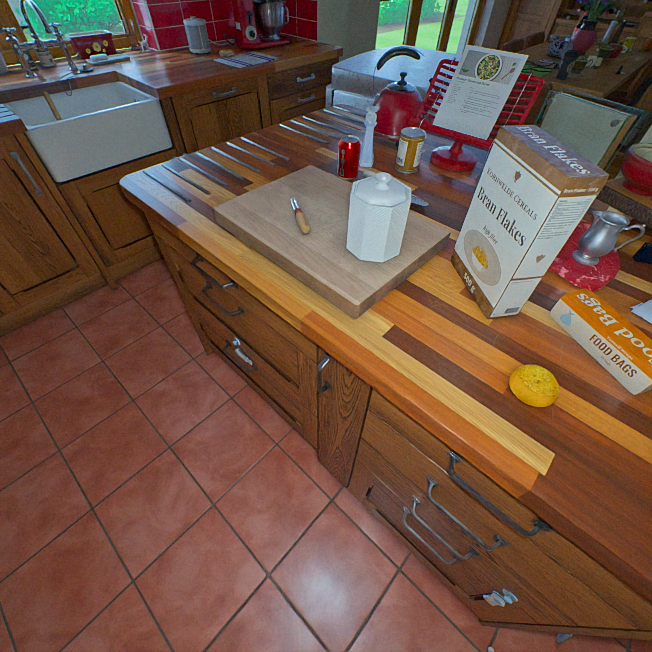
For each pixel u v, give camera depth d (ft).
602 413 1.784
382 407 2.315
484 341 2.084
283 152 3.798
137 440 4.633
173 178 3.349
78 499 4.141
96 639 3.333
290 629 3.414
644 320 2.230
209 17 7.079
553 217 1.634
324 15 7.442
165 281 6.722
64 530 3.932
